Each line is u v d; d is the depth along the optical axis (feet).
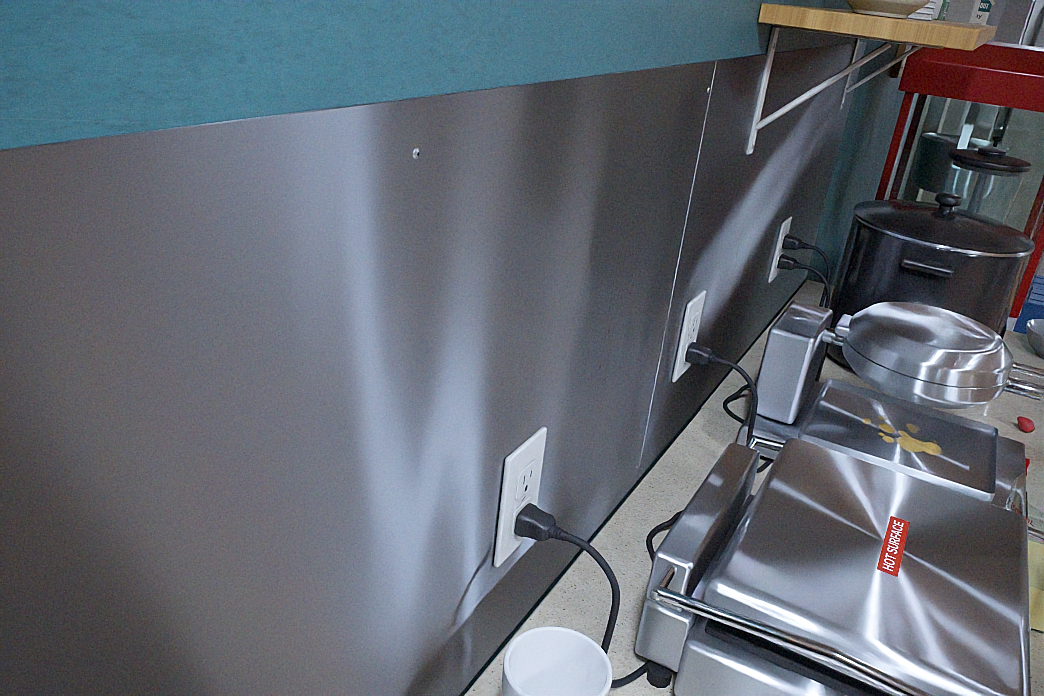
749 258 4.468
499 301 2.006
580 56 2.035
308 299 1.386
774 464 2.963
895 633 2.221
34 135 0.917
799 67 4.207
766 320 5.537
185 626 1.349
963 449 3.934
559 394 2.541
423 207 1.607
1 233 0.906
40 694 1.131
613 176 2.421
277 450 1.427
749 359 5.060
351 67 1.332
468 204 1.751
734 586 2.329
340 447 1.591
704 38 2.815
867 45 6.059
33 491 1.032
